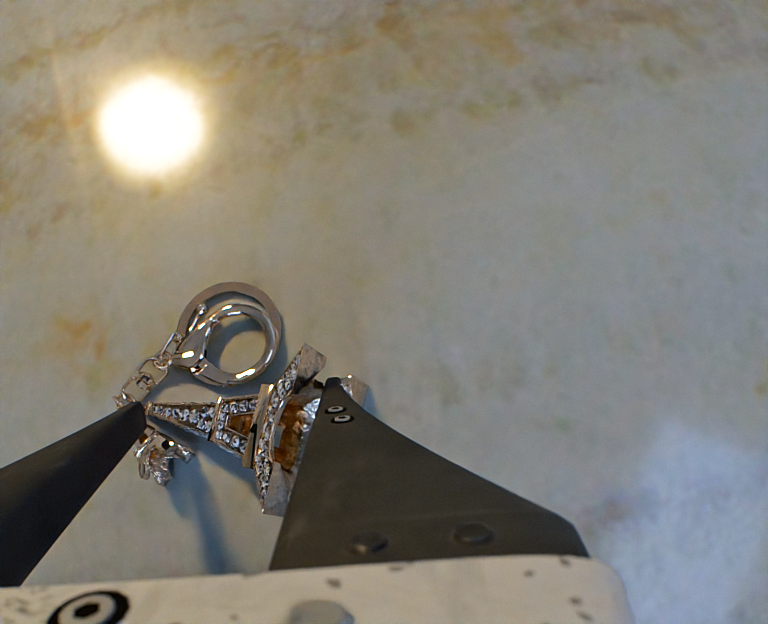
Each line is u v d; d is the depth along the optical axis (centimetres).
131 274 20.1
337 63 19.0
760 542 16.5
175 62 20.1
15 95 21.3
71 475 13.6
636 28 17.3
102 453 15.2
